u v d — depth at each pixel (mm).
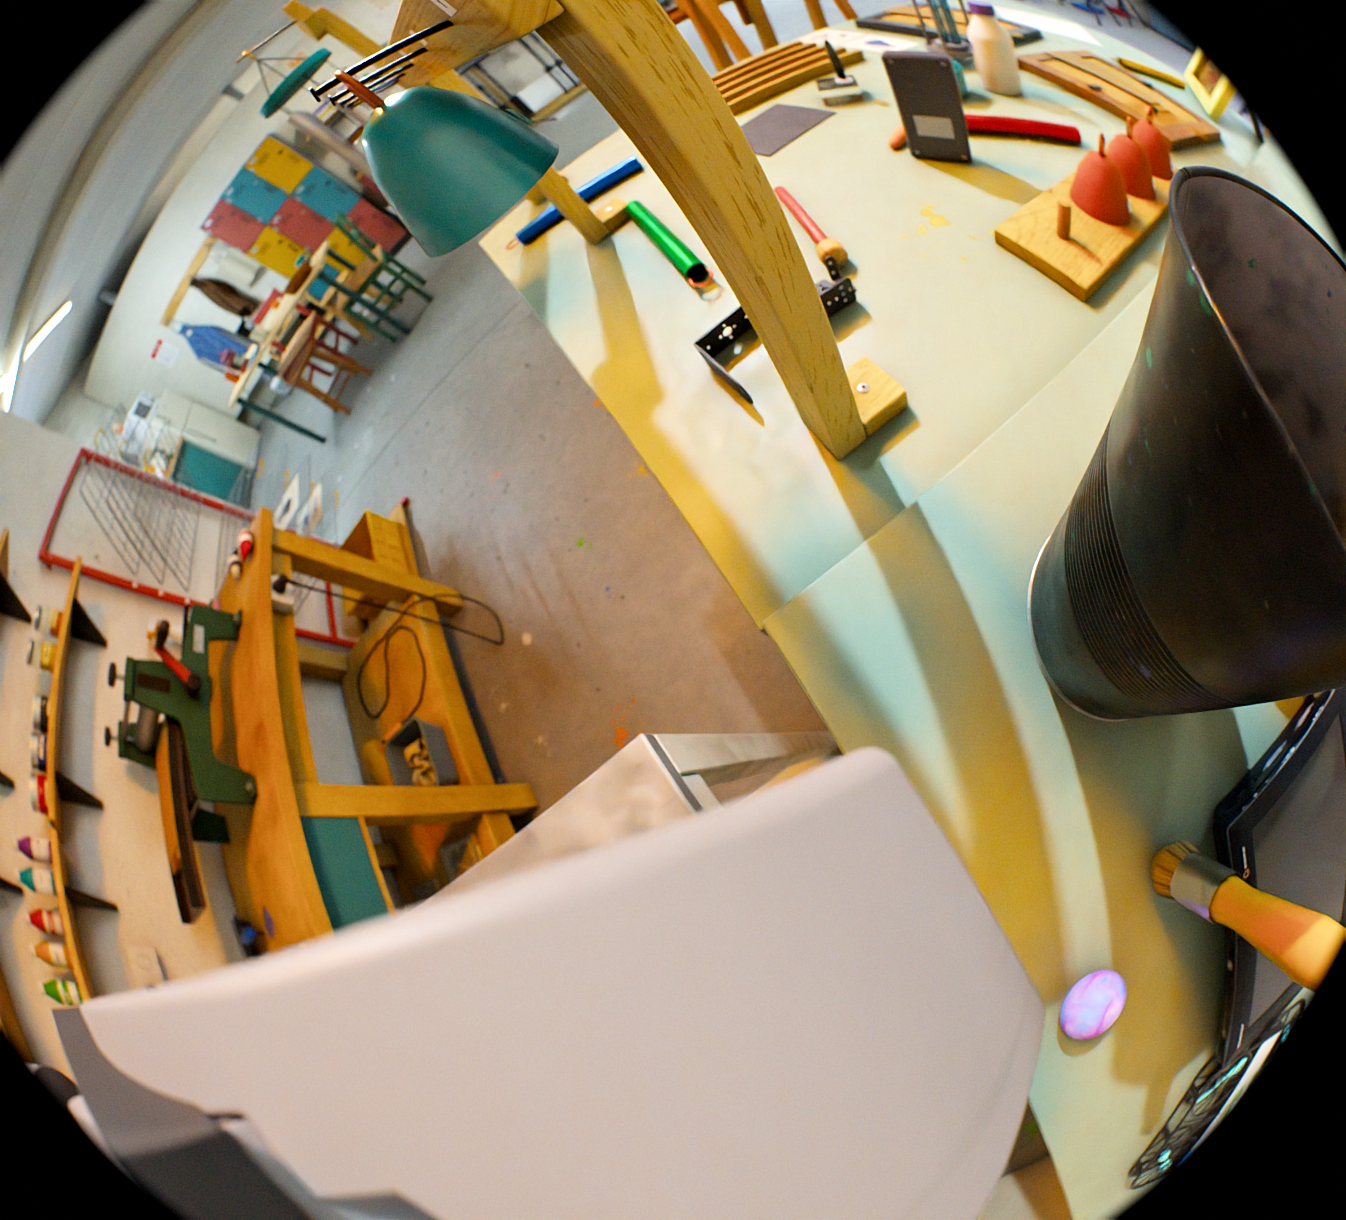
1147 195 166
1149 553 71
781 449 326
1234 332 51
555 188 412
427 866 1231
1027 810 173
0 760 354
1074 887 148
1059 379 199
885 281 311
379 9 1412
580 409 1617
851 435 286
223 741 933
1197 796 120
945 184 296
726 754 406
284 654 955
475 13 61
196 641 838
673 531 1336
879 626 230
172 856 618
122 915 507
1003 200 266
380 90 231
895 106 339
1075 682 150
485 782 1258
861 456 298
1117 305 210
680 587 1289
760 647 1154
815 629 246
